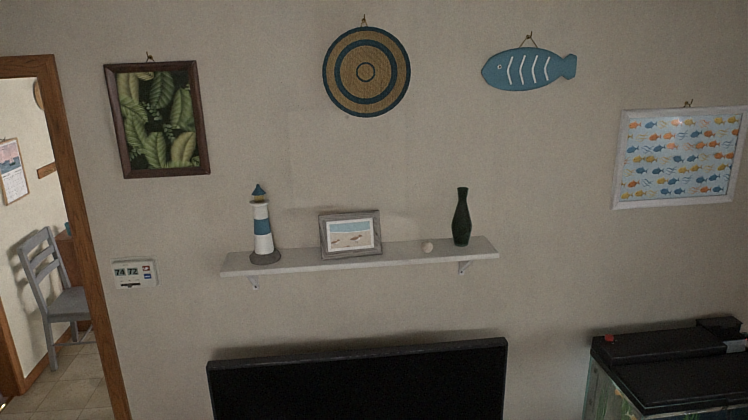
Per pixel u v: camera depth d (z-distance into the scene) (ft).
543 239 5.650
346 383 5.258
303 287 5.549
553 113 5.213
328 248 5.064
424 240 5.473
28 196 11.331
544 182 5.440
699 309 6.160
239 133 4.972
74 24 4.528
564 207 5.554
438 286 5.705
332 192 5.248
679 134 5.384
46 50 4.571
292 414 5.314
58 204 12.626
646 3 4.956
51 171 12.282
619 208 5.556
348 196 5.278
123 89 4.710
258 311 5.587
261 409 5.258
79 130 4.816
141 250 5.244
